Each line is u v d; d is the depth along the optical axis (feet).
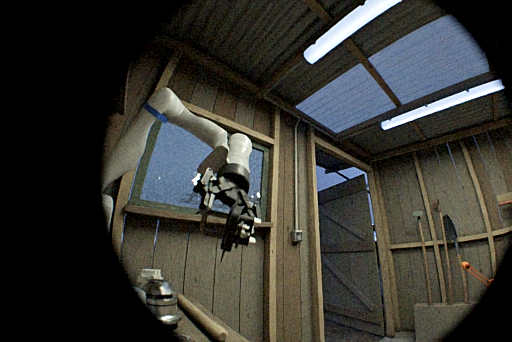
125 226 2.262
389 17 3.061
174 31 3.257
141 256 2.306
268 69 4.416
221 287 2.989
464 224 5.912
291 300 3.864
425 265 5.906
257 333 3.122
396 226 7.677
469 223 5.804
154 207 2.612
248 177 1.361
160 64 3.235
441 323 4.733
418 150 7.757
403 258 7.132
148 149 2.756
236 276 3.234
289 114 5.710
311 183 5.255
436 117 5.824
